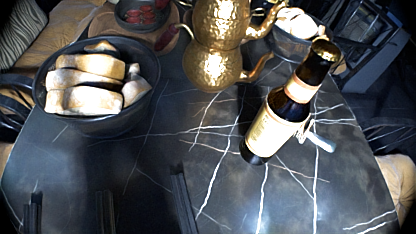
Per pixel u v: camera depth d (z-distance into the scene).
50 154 0.306
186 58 0.402
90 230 0.251
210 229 0.278
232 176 0.333
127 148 0.336
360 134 0.438
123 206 0.279
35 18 0.823
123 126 0.328
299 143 0.396
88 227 0.253
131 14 0.564
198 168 0.333
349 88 1.619
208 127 0.388
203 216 0.288
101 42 0.364
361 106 1.671
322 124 0.438
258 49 0.590
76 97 0.227
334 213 0.314
